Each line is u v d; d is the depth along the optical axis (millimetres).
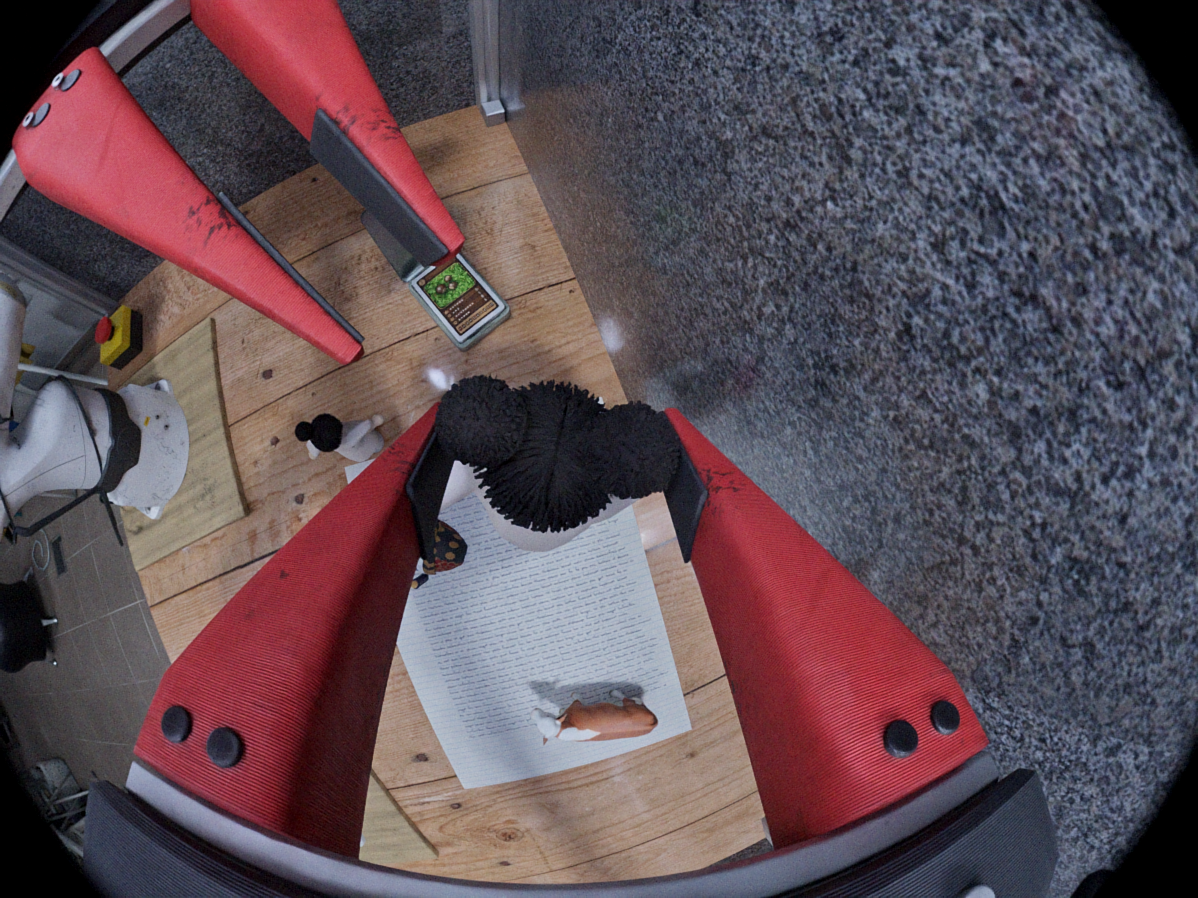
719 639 63
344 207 456
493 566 453
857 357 148
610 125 247
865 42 70
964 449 110
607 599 467
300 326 52
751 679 51
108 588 926
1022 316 73
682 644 475
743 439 266
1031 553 87
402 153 54
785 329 185
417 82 402
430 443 81
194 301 412
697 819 458
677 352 311
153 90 152
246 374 423
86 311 308
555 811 434
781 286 175
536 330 479
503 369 471
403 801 406
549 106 328
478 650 442
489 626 446
